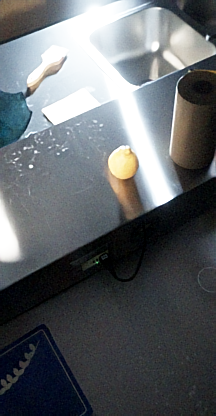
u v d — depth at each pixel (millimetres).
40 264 828
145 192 916
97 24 1554
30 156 997
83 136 1025
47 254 841
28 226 882
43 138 1029
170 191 913
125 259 986
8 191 940
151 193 913
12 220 893
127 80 1649
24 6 2816
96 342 877
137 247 992
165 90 1105
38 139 1028
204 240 1003
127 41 1660
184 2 1671
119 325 895
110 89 1341
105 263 891
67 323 904
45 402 807
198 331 878
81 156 988
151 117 1050
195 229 1022
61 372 837
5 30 2871
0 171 975
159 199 903
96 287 949
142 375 834
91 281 958
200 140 863
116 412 798
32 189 939
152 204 896
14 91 1363
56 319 911
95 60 1427
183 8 1689
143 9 1598
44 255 840
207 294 924
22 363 852
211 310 903
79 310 920
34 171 969
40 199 921
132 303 922
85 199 914
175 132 889
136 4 1621
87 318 908
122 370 842
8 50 1495
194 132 846
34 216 896
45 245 853
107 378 835
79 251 852
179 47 1625
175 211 955
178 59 1657
